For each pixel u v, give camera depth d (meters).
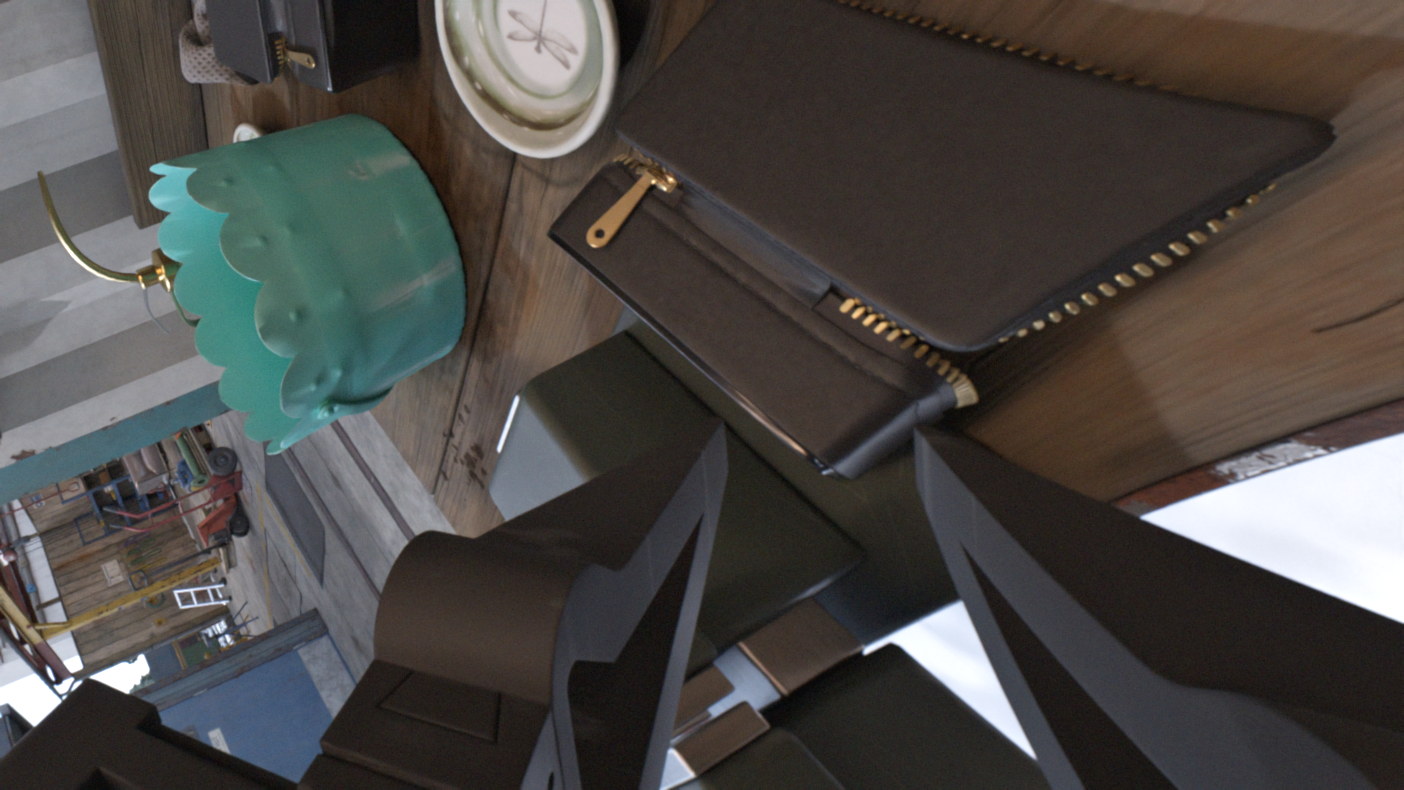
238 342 0.550
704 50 0.195
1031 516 0.075
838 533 0.216
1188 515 0.249
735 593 0.208
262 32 0.371
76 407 1.020
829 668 0.206
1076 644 0.065
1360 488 0.222
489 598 0.072
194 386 1.091
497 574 0.074
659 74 0.202
